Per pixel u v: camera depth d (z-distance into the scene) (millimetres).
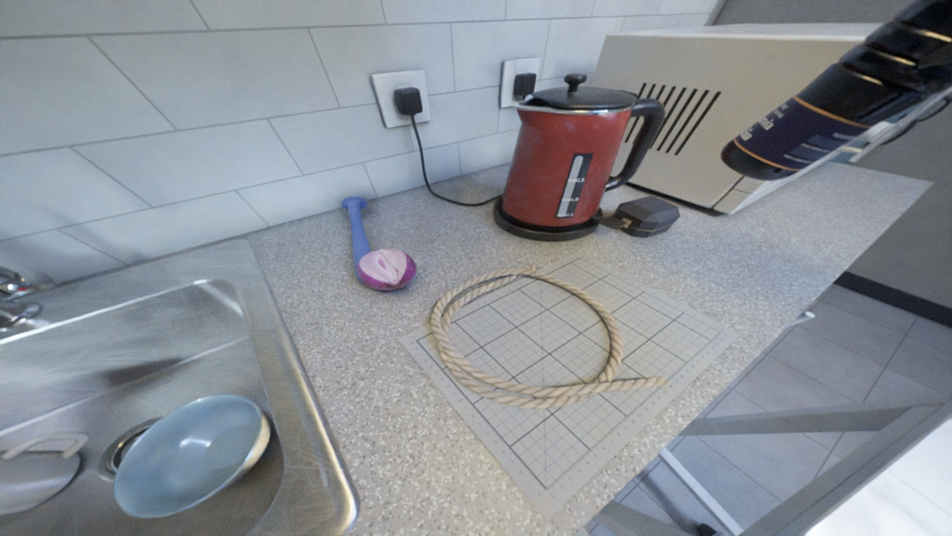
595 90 310
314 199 486
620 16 527
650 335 301
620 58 445
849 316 1293
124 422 392
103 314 348
